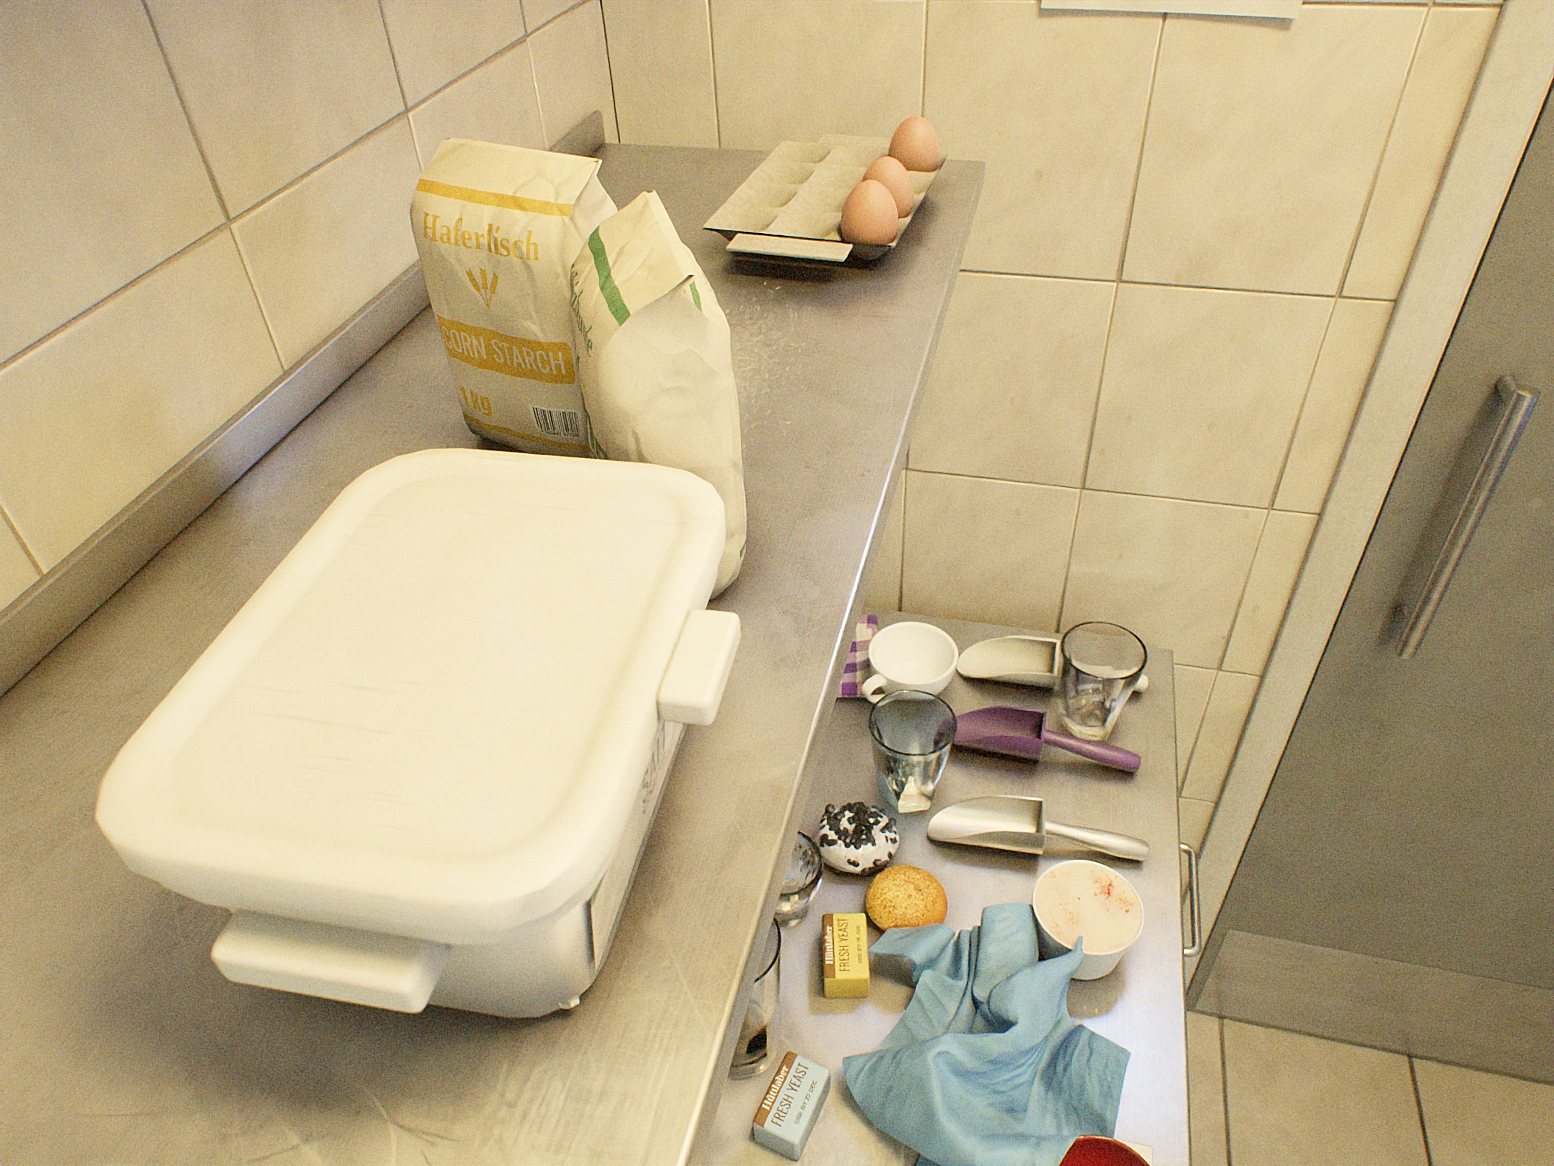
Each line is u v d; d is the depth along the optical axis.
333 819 0.306
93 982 0.380
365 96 0.705
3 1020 0.371
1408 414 1.079
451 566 0.392
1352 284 1.023
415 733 0.330
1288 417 1.124
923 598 1.406
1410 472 1.132
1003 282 1.106
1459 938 1.576
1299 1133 1.709
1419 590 1.220
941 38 0.974
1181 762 1.482
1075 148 1.006
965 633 1.312
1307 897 1.599
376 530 0.410
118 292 0.540
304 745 0.328
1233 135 0.966
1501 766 1.353
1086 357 1.137
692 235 0.868
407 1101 0.344
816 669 0.486
